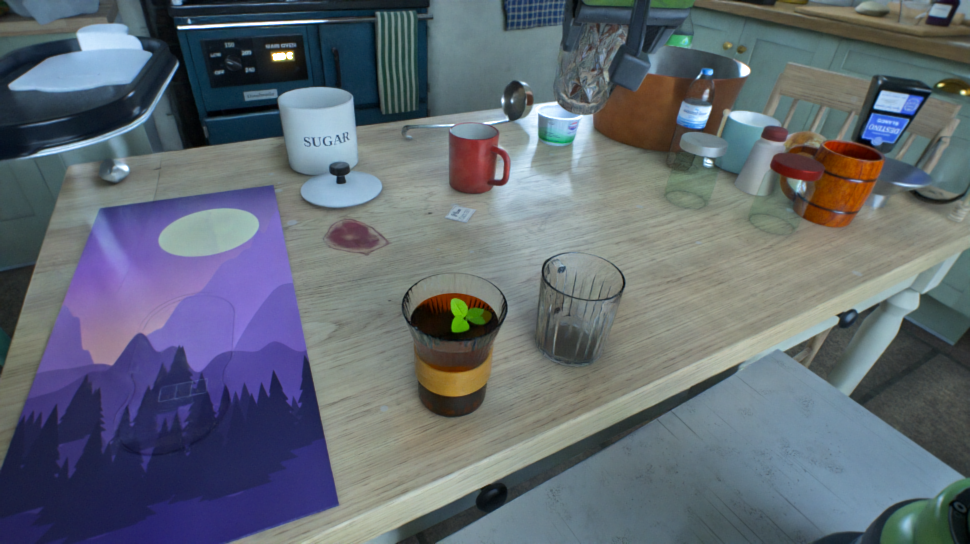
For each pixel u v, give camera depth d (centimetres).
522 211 75.3
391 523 38.5
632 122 96.5
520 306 56.7
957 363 162.3
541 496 44.6
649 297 59.2
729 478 46.8
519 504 43.9
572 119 93.9
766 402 54.7
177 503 35.8
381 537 46.5
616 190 82.8
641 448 49.2
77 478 36.9
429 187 80.6
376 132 99.9
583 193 81.3
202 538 33.9
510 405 45.1
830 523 43.4
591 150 97.1
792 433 51.4
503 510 43.4
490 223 71.9
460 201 77.1
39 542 32.9
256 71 195.8
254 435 40.9
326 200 73.2
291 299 55.4
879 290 67.7
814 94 119.6
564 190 81.9
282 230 67.3
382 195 77.6
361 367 48.0
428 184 81.5
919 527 27.8
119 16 180.0
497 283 60.1
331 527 35.3
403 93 219.5
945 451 132.8
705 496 45.2
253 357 48.0
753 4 200.4
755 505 44.6
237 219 69.1
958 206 78.7
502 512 43.2
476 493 50.7
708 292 60.5
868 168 69.5
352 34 202.4
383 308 55.4
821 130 186.2
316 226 69.1
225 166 83.9
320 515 36.0
